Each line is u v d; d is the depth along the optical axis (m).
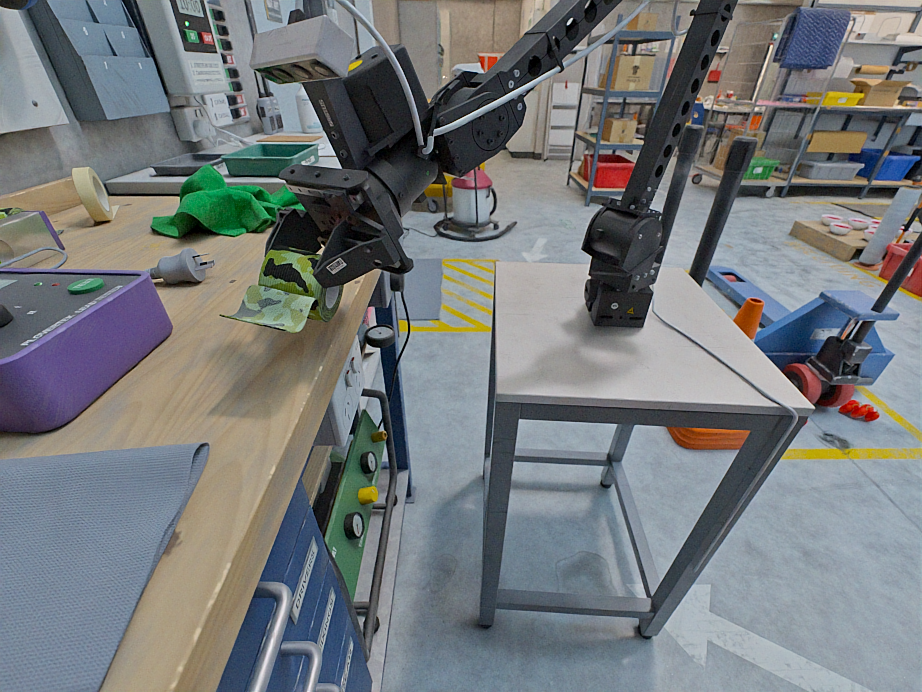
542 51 0.385
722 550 1.134
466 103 0.347
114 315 0.316
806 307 1.509
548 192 4.515
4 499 0.219
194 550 0.211
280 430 0.283
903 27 4.163
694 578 0.781
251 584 0.227
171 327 0.379
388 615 0.865
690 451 1.433
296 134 1.433
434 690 0.869
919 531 1.183
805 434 1.506
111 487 0.229
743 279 2.450
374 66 0.301
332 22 0.250
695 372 0.584
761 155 4.128
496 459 0.617
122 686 0.163
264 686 0.240
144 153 0.927
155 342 0.359
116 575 0.195
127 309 0.328
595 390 0.548
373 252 0.304
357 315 0.463
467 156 0.372
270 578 0.326
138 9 0.835
